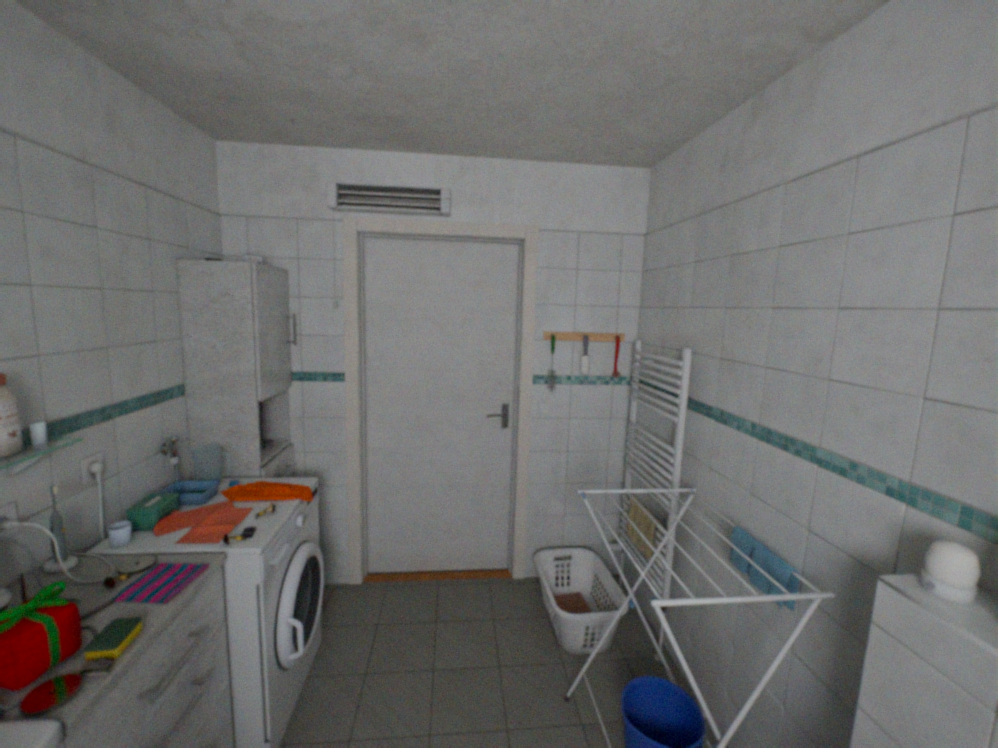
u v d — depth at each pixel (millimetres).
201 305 1884
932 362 956
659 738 1625
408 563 2646
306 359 2338
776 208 1432
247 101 1721
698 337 1880
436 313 2458
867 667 908
